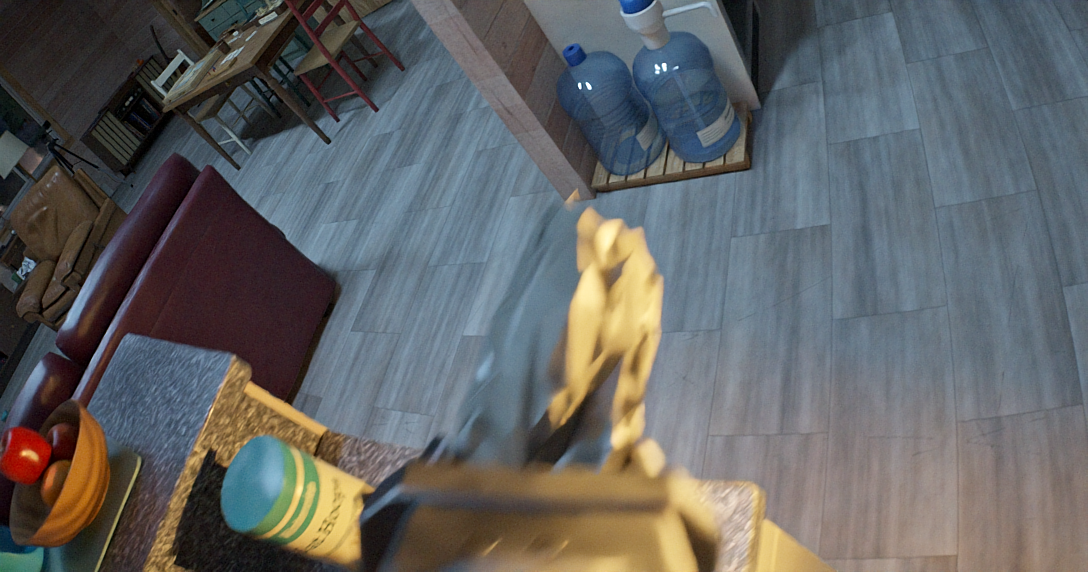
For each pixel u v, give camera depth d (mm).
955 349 1260
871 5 2214
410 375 2040
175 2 7183
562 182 2189
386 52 3734
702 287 1757
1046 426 1020
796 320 1539
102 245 3792
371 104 3577
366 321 2349
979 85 1719
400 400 1978
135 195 5456
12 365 4312
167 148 5899
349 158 3382
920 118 1762
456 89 3303
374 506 168
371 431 1933
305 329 2329
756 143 2037
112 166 6012
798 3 2434
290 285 2300
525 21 2012
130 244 1790
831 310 1506
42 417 1357
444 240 2469
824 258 1622
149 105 6343
